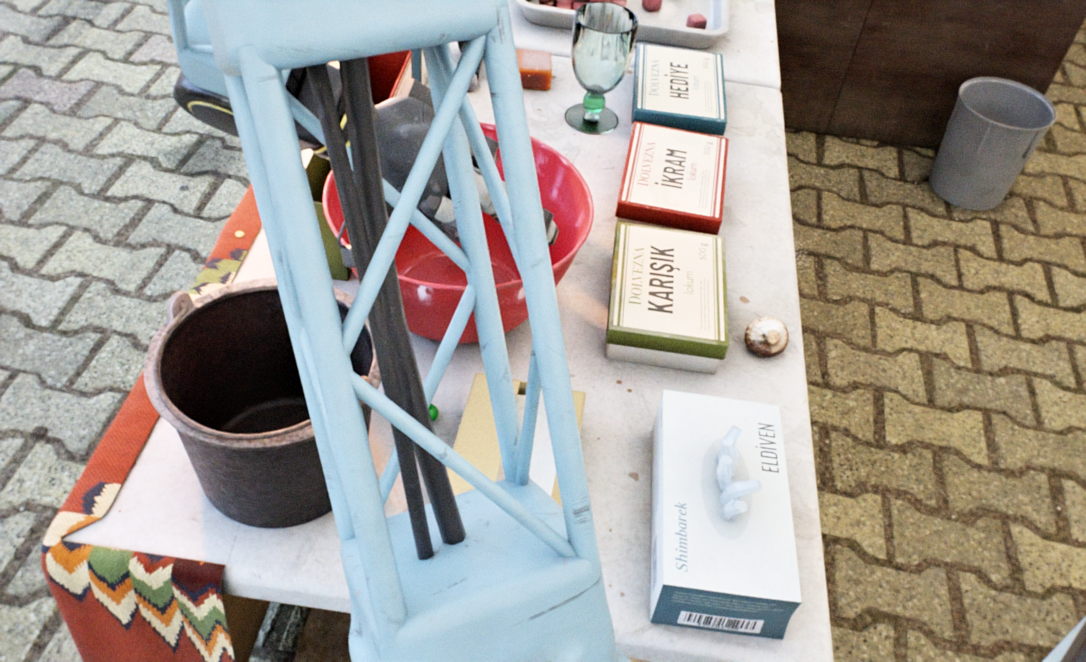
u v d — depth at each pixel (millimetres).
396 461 416
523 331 1121
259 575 877
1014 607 1792
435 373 414
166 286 2153
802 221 2552
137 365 1989
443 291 951
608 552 925
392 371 357
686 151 1317
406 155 784
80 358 1988
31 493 1761
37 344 2003
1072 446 2082
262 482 844
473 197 402
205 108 722
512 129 324
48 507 1747
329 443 401
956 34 2601
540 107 1454
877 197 2651
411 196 318
